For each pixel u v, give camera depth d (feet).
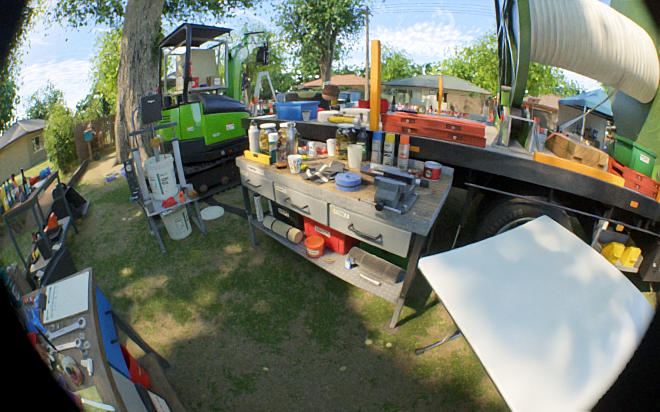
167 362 1.913
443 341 2.750
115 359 0.600
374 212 2.862
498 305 1.364
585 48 2.383
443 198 3.089
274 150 4.380
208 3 29.646
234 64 11.363
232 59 11.194
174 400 1.054
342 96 35.818
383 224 2.804
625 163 1.413
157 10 11.896
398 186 2.476
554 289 1.241
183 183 5.849
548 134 3.996
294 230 4.668
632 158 1.162
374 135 4.307
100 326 0.743
